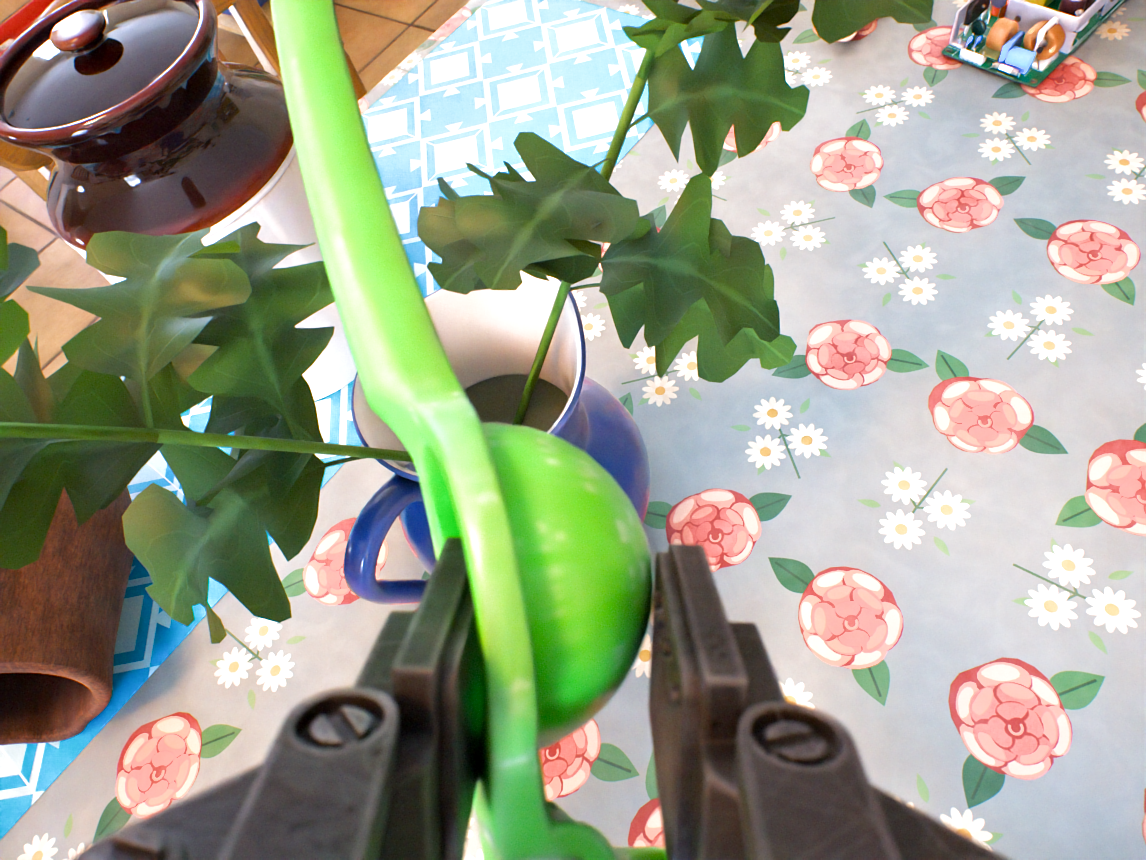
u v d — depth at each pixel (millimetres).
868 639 448
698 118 290
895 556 469
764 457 517
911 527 476
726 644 96
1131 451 474
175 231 458
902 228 592
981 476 484
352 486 566
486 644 99
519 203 284
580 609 108
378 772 77
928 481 488
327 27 153
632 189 666
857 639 449
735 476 514
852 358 543
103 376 268
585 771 440
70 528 479
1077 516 461
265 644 516
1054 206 576
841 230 602
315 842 68
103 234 274
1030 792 397
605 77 748
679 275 338
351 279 135
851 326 556
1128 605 432
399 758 87
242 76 497
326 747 82
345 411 601
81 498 246
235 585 318
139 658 527
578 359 362
